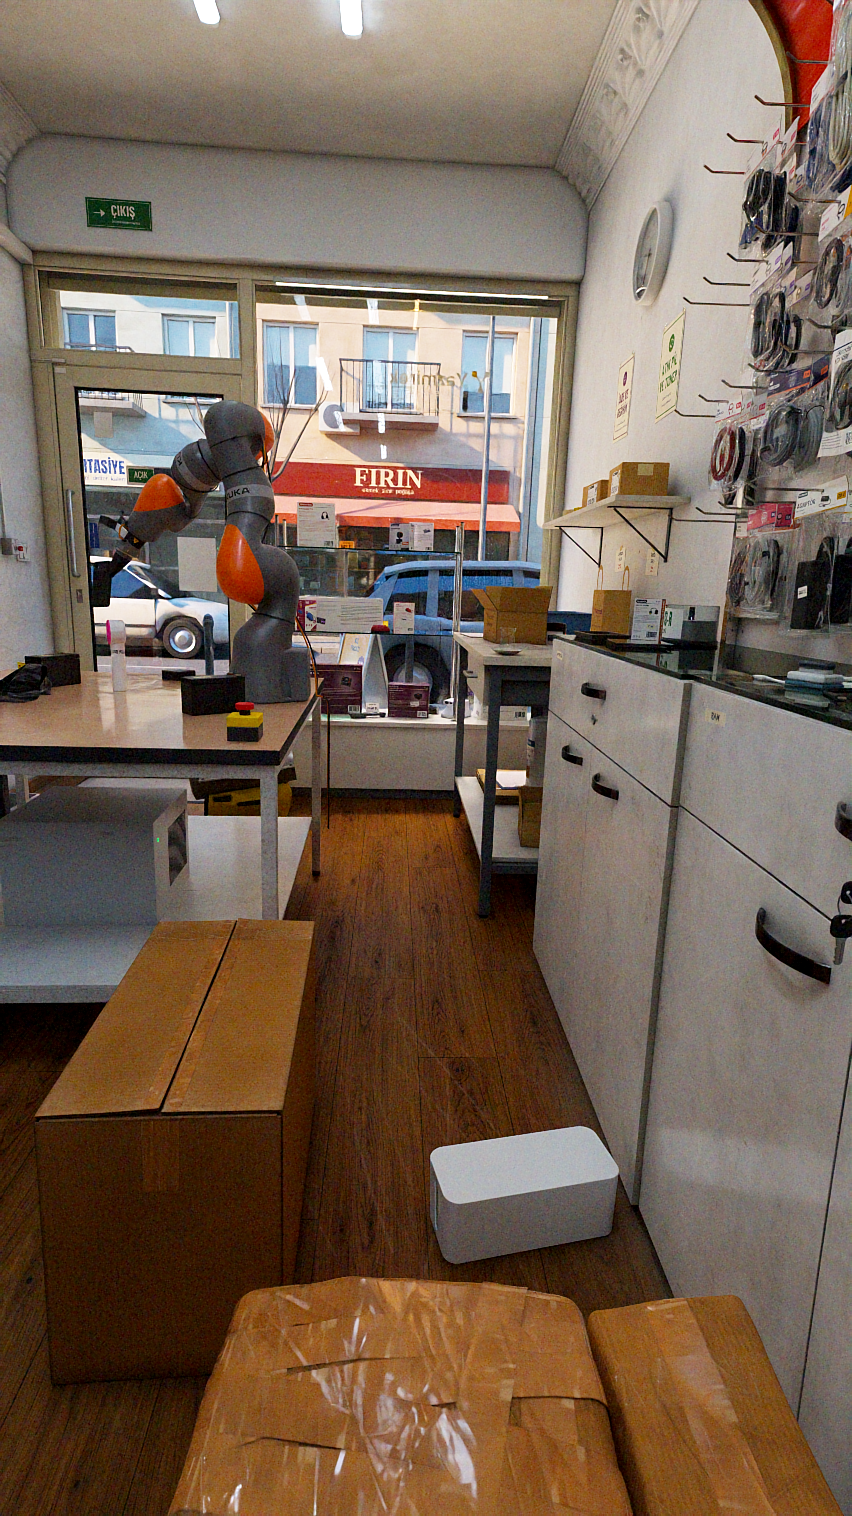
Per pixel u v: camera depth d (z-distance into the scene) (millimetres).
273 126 3519
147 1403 1089
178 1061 1133
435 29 2891
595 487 2777
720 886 1077
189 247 3784
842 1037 789
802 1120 861
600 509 2665
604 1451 676
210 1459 688
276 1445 687
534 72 3104
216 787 3596
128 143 3684
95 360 3965
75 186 3713
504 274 3897
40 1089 1724
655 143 2856
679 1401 779
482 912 2666
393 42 2964
